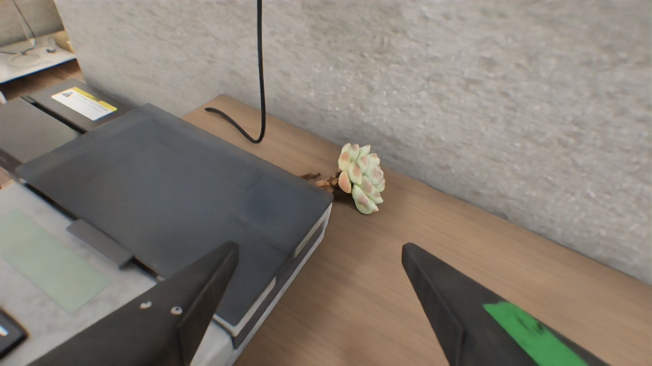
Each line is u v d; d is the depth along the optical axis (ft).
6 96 5.629
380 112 1.006
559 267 0.889
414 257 0.440
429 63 0.850
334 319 0.715
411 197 1.014
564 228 0.922
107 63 1.611
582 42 0.673
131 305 0.318
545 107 0.775
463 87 0.842
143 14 1.282
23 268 0.557
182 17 1.189
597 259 0.925
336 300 0.747
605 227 0.863
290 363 0.643
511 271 0.861
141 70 1.502
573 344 0.260
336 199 0.970
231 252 0.457
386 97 0.967
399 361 0.670
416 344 0.698
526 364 0.238
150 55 1.407
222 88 1.299
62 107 1.594
